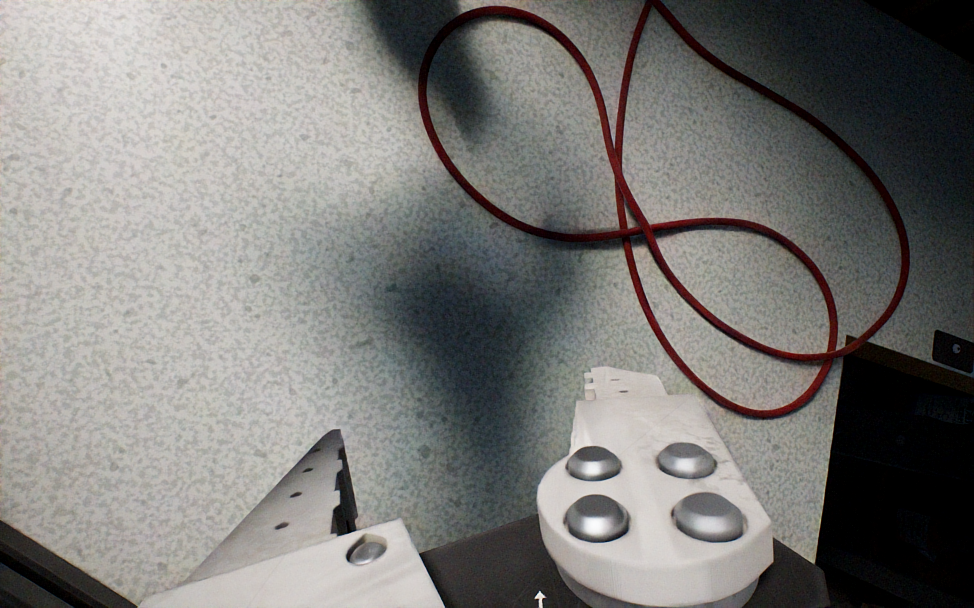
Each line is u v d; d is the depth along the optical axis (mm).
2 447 178
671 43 275
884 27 325
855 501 1273
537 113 249
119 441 188
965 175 337
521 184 243
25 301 183
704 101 279
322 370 211
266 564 53
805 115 295
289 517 76
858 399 1302
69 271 187
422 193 229
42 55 190
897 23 329
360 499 211
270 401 204
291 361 207
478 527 225
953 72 342
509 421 232
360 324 216
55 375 184
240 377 201
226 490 197
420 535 217
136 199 196
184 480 193
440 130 233
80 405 185
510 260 239
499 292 236
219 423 198
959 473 681
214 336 200
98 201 192
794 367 283
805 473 280
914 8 353
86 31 195
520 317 238
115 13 198
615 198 258
